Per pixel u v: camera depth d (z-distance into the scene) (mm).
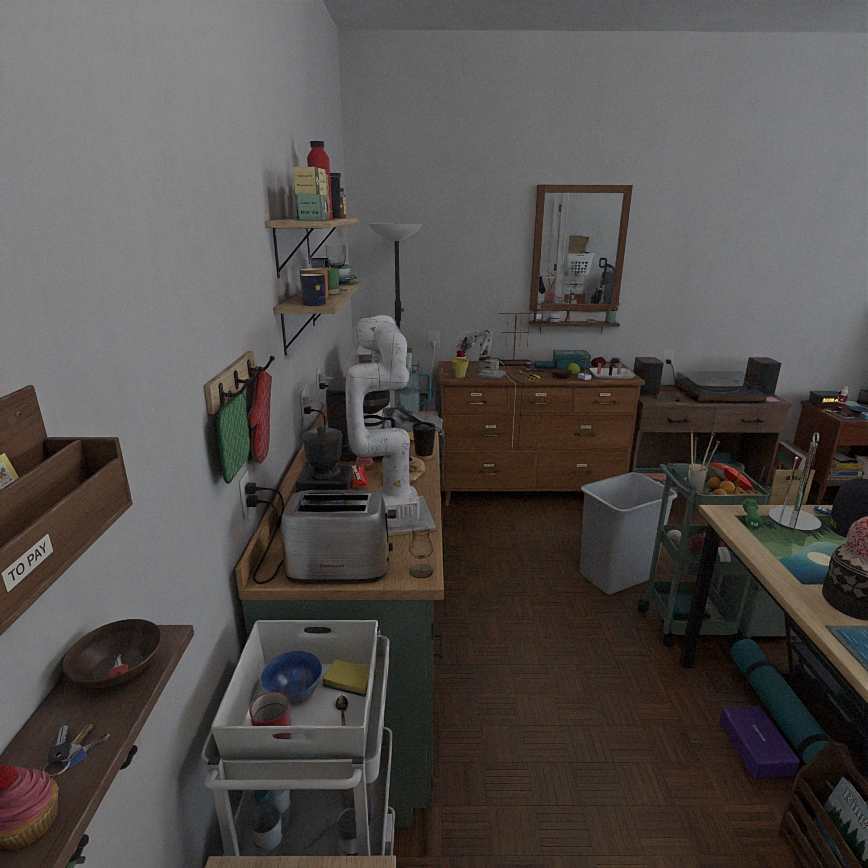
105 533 881
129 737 688
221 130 1368
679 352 3738
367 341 1642
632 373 3389
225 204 1395
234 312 1460
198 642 1236
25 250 706
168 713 1094
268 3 1763
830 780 1661
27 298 710
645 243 3486
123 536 933
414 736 1622
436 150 3291
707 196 3391
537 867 1659
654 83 3175
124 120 934
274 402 1836
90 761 656
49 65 750
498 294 3593
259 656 1404
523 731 2091
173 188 1113
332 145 2917
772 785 1898
